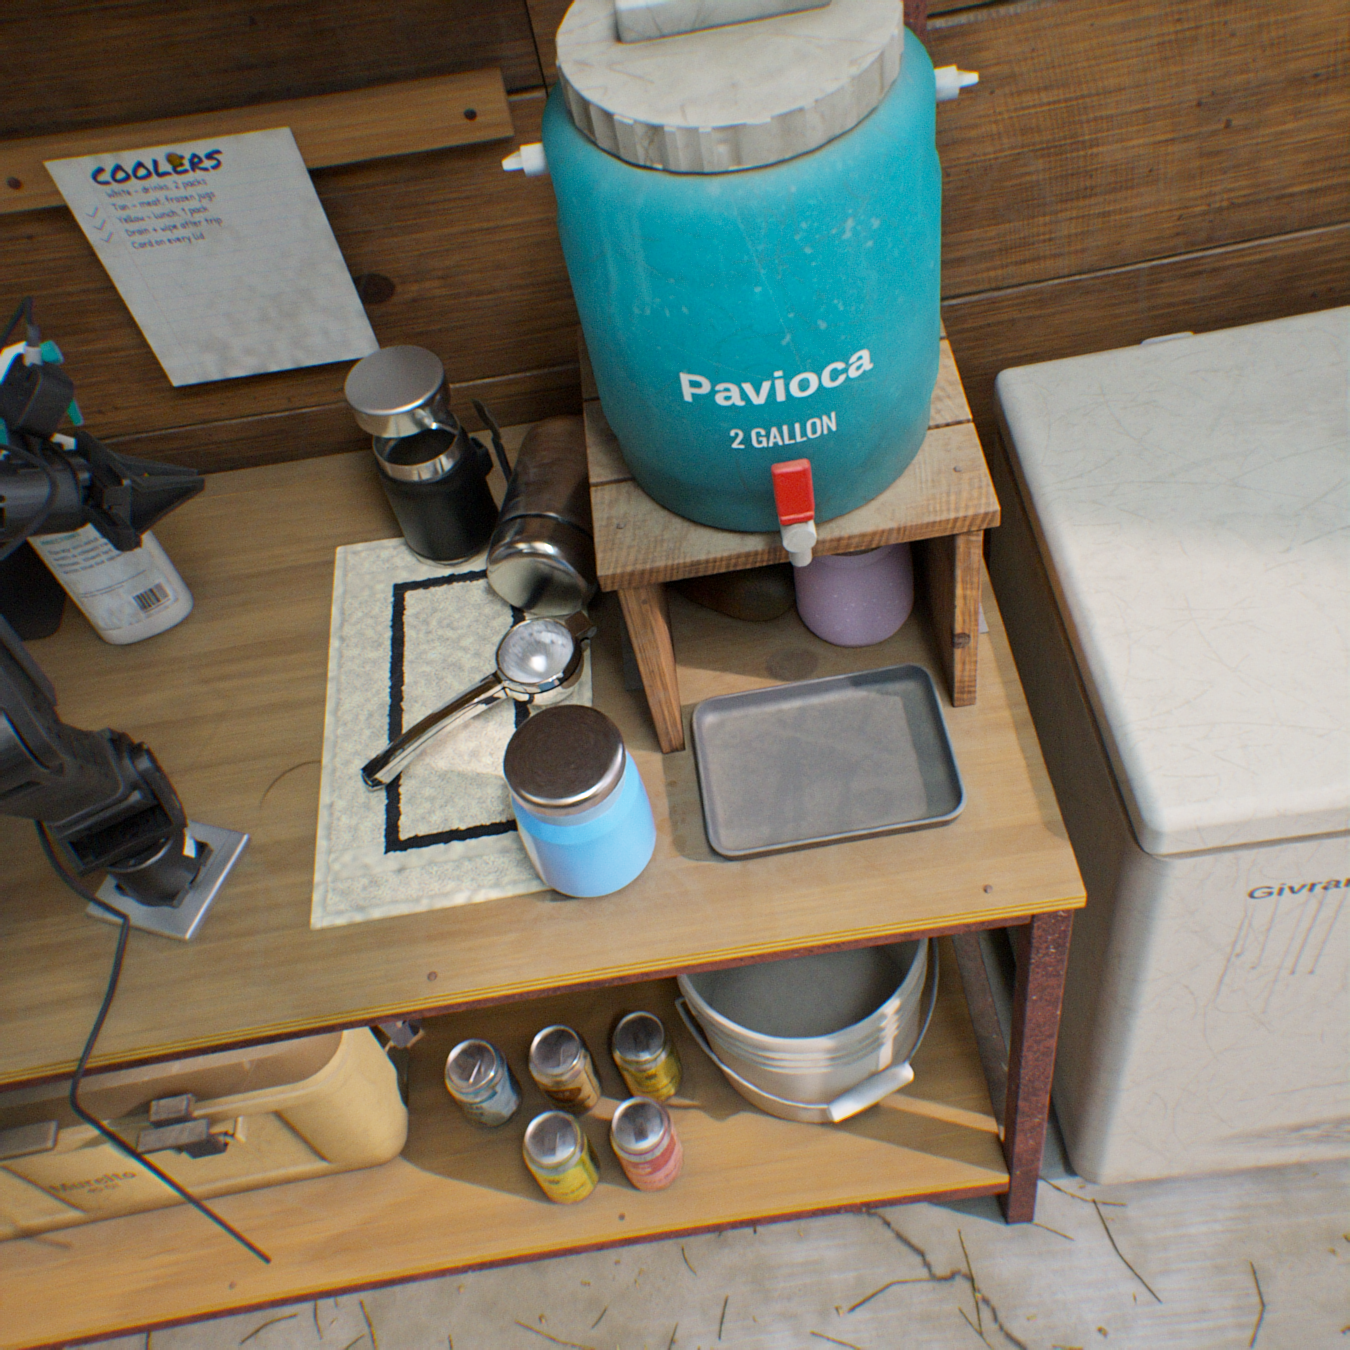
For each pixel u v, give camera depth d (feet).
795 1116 5.338
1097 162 4.324
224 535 4.674
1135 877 3.778
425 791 3.969
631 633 3.530
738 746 3.925
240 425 4.762
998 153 4.261
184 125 3.854
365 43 3.827
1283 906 3.886
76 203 3.977
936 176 2.957
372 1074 5.134
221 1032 3.640
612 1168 5.390
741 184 2.641
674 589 4.304
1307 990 4.321
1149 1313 5.418
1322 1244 5.491
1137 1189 5.665
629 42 2.740
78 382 4.567
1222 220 4.538
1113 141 4.276
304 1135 5.110
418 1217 5.383
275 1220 5.450
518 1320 5.667
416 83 3.848
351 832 3.918
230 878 3.900
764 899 3.656
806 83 2.603
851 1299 5.557
